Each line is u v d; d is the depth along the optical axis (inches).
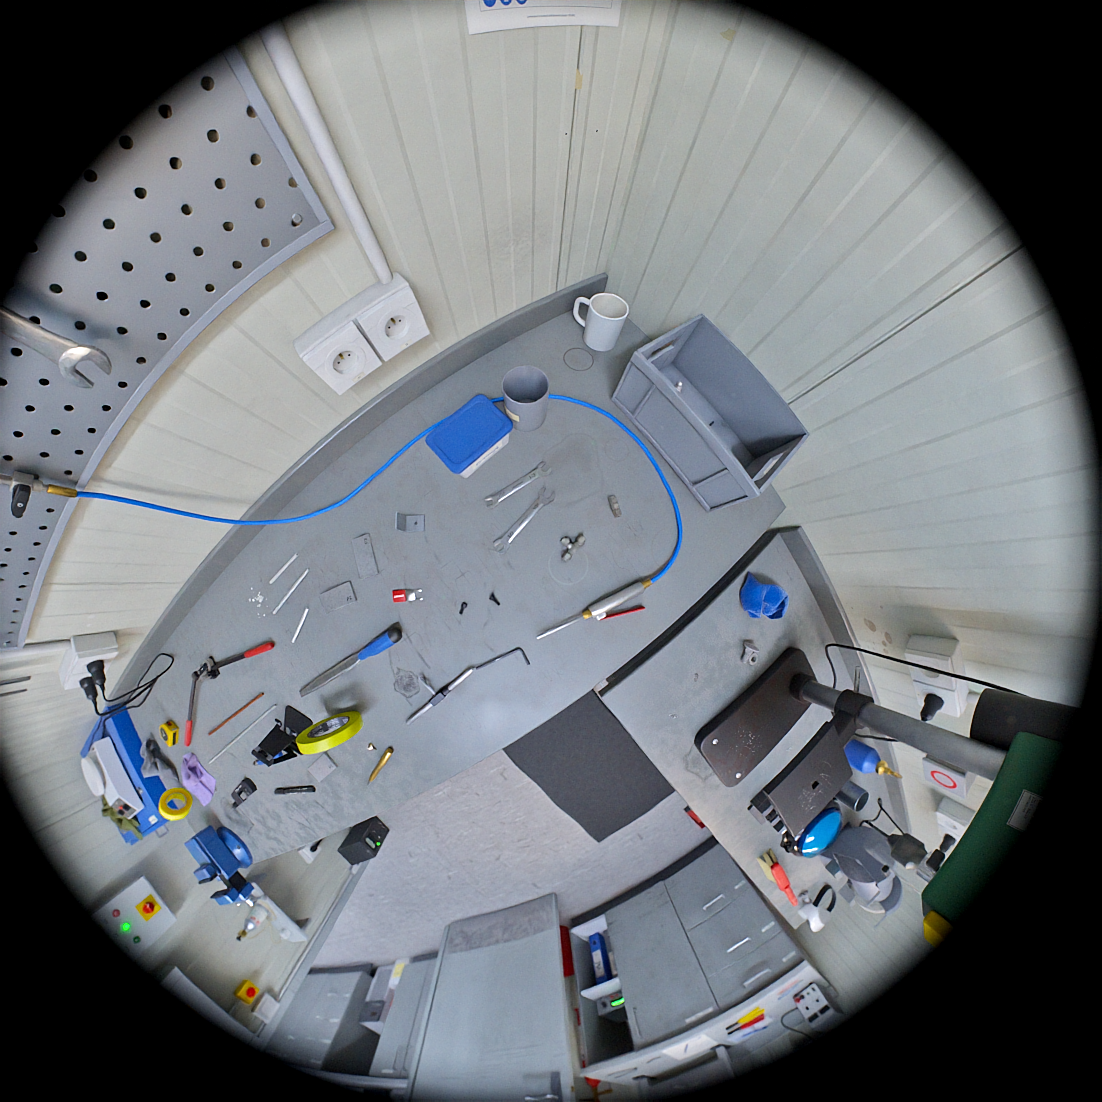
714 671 20.22
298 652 18.48
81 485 6.02
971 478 6.40
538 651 18.62
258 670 18.24
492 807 48.89
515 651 18.43
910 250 4.28
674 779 19.18
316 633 18.66
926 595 10.78
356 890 44.78
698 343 16.96
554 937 34.11
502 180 9.34
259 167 3.89
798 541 19.67
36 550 4.95
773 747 18.20
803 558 19.99
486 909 44.86
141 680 17.58
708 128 6.37
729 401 18.22
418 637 18.70
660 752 19.51
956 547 8.16
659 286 16.81
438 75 4.00
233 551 18.50
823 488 15.65
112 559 9.86
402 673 18.41
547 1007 20.19
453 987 26.44
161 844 16.69
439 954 35.80
